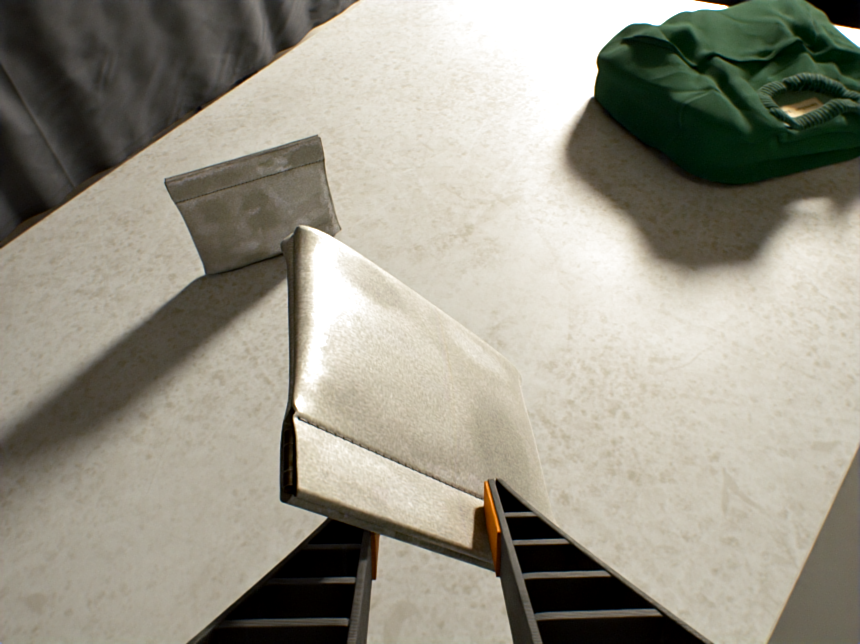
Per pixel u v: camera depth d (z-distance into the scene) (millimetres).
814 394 387
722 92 513
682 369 405
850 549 209
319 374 148
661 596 313
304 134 617
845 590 211
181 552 341
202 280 485
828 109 512
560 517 343
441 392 183
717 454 363
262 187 451
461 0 815
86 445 390
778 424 374
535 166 561
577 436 376
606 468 361
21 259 514
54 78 521
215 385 416
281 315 456
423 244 499
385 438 155
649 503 346
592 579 128
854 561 209
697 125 498
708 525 336
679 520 338
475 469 180
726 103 496
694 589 314
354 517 136
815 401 383
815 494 344
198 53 635
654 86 532
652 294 450
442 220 517
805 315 429
